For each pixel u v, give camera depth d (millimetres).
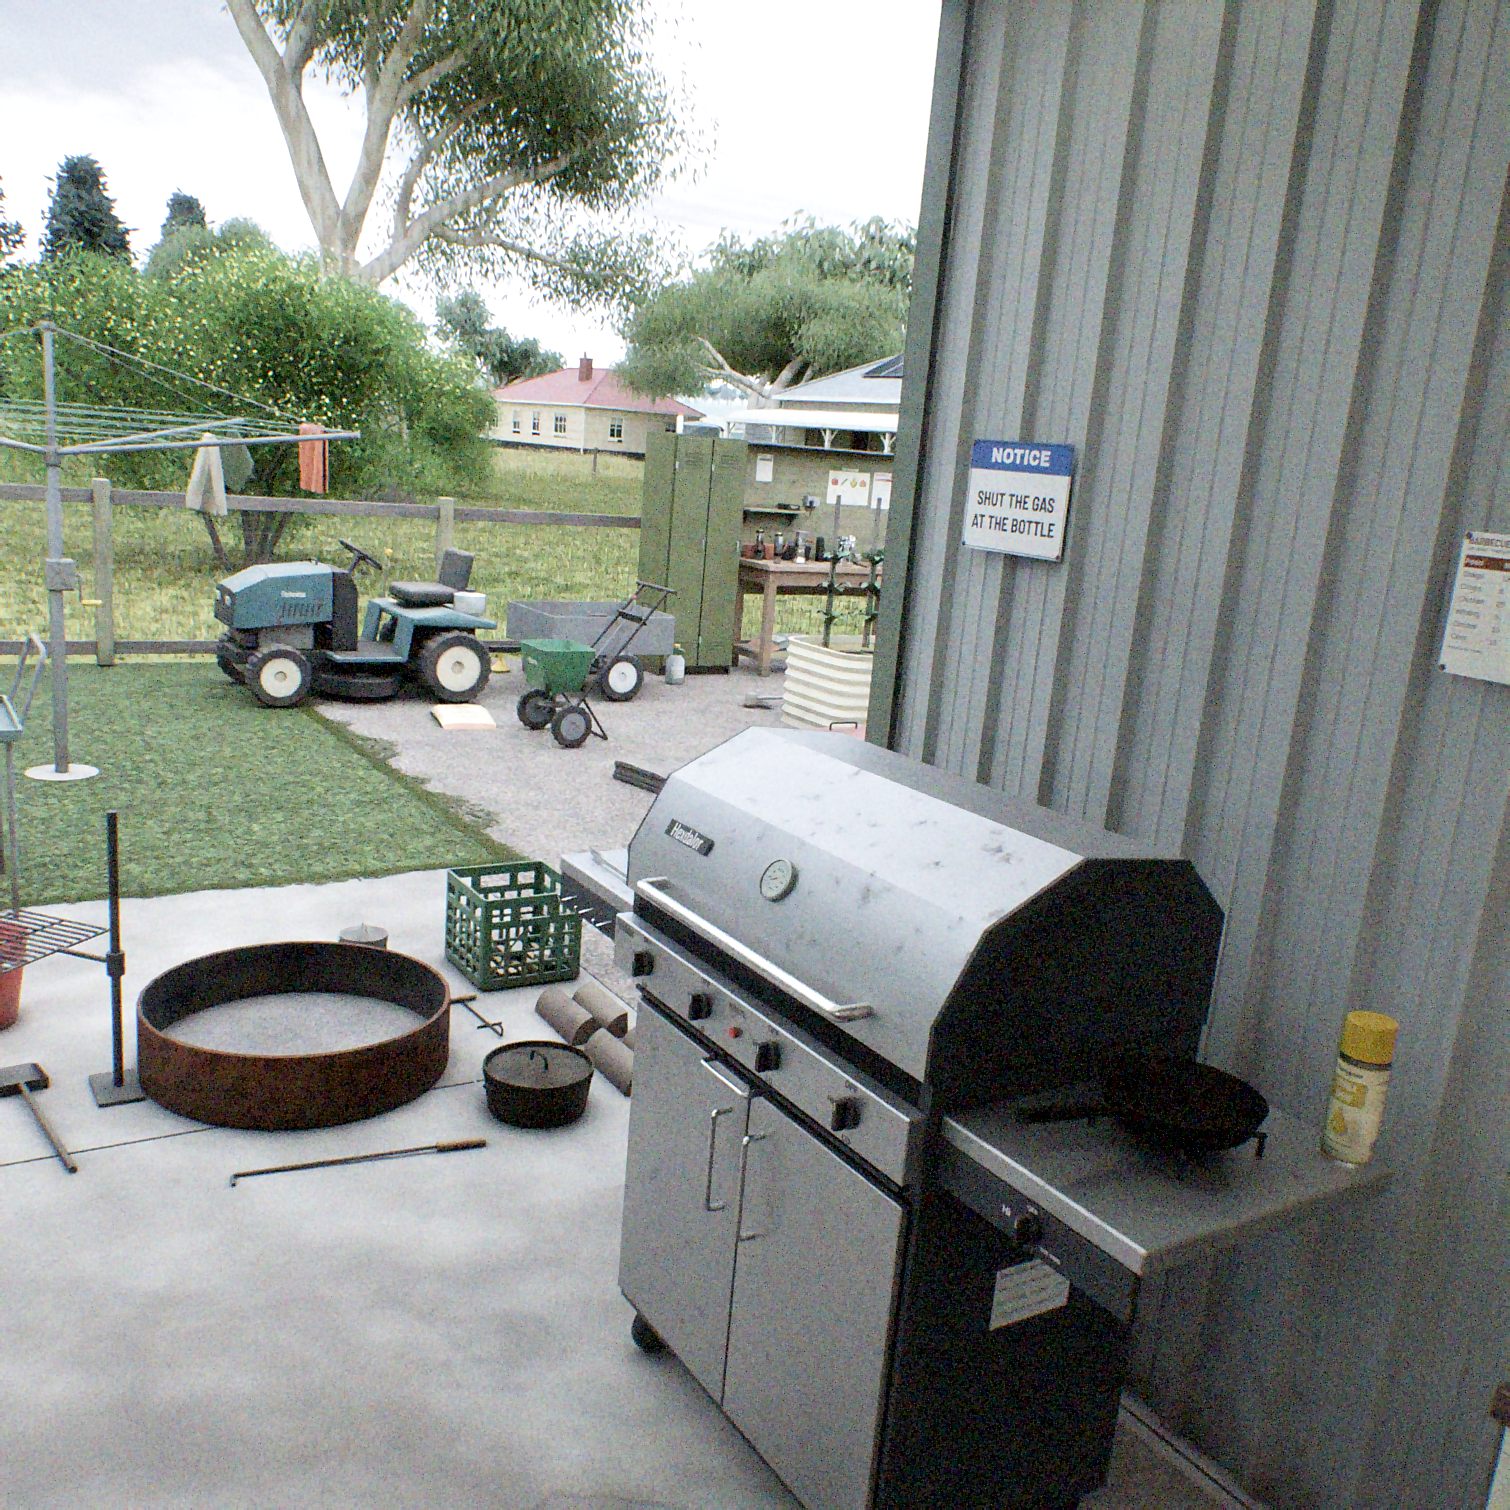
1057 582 2839
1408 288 2166
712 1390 2461
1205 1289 2611
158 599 12396
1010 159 2884
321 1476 2388
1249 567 2444
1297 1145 1904
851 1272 2079
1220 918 2122
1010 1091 1973
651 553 10701
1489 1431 2131
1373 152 2203
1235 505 2430
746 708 9695
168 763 6943
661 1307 2610
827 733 2727
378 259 25959
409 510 10082
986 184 2911
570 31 23432
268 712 8285
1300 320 2330
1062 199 2767
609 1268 3052
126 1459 2389
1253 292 2405
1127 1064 1957
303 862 5607
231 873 5403
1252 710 2455
